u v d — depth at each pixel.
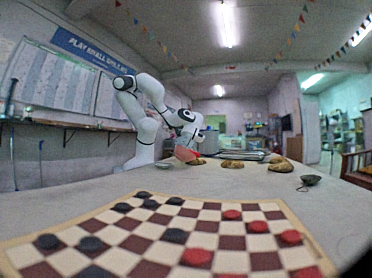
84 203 0.230
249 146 2.982
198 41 2.487
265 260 0.067
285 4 1.150
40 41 1.103
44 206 0.172
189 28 2.114
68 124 1.518
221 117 9.791
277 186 0.307
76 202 0.226
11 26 0.725
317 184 0.240
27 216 0.121
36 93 1.148
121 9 1.625
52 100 1.332
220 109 6.458
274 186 0.312
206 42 2.499
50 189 0.255
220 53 2.857
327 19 1.039
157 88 0.753
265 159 0.749
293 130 3.038
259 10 1.434
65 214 0.170
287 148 3.259
